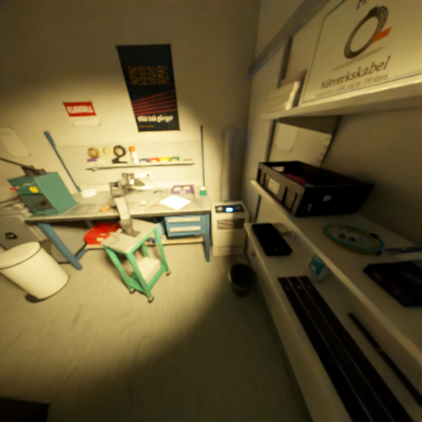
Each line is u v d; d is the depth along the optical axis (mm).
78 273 1762
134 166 1719
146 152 1642
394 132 396
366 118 460
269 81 1052
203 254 1957
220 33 1200
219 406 884
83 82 1320
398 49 217
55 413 883
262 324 1242
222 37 1213
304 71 442
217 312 1335
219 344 1137
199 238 1934
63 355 1114
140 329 1242
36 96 1356
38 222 1375
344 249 353
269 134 1039
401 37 213
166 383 972
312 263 594
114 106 1427
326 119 544
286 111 455
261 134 1235
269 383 956
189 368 1029
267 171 647
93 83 1328
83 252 1854
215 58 1280
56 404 912
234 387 946
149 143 1593
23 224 1464
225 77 1352
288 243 817
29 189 1220
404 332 211
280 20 880
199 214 1439
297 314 502
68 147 1573
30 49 1194
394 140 397
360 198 447
